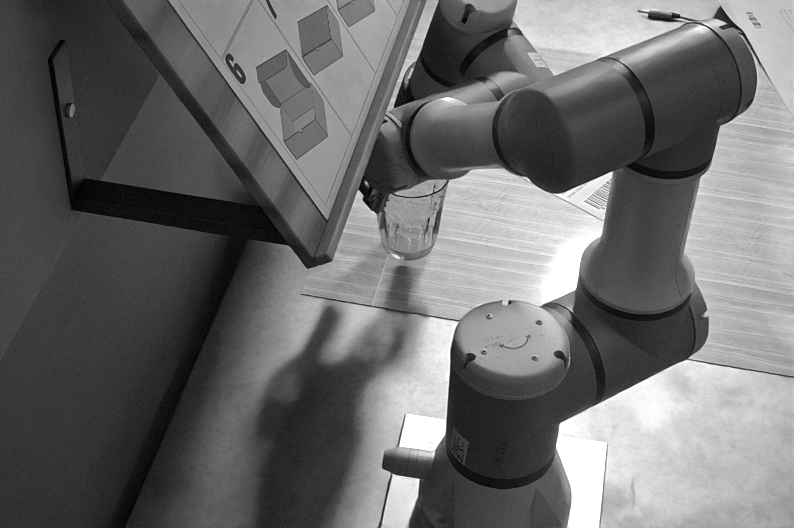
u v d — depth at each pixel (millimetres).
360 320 1475
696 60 1043
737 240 1573
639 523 1306
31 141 1007
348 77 1150
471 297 1501
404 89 1367
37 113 1009
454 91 1225
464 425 1181
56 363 1122
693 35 1058
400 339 1458
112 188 1101
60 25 1024
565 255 1549
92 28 1083
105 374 1239
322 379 1418
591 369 1178
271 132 1037
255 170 1010
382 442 1364
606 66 1029
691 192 1115
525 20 1857
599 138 1005
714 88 1047
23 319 1044
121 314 1255
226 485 1324
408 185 1206
